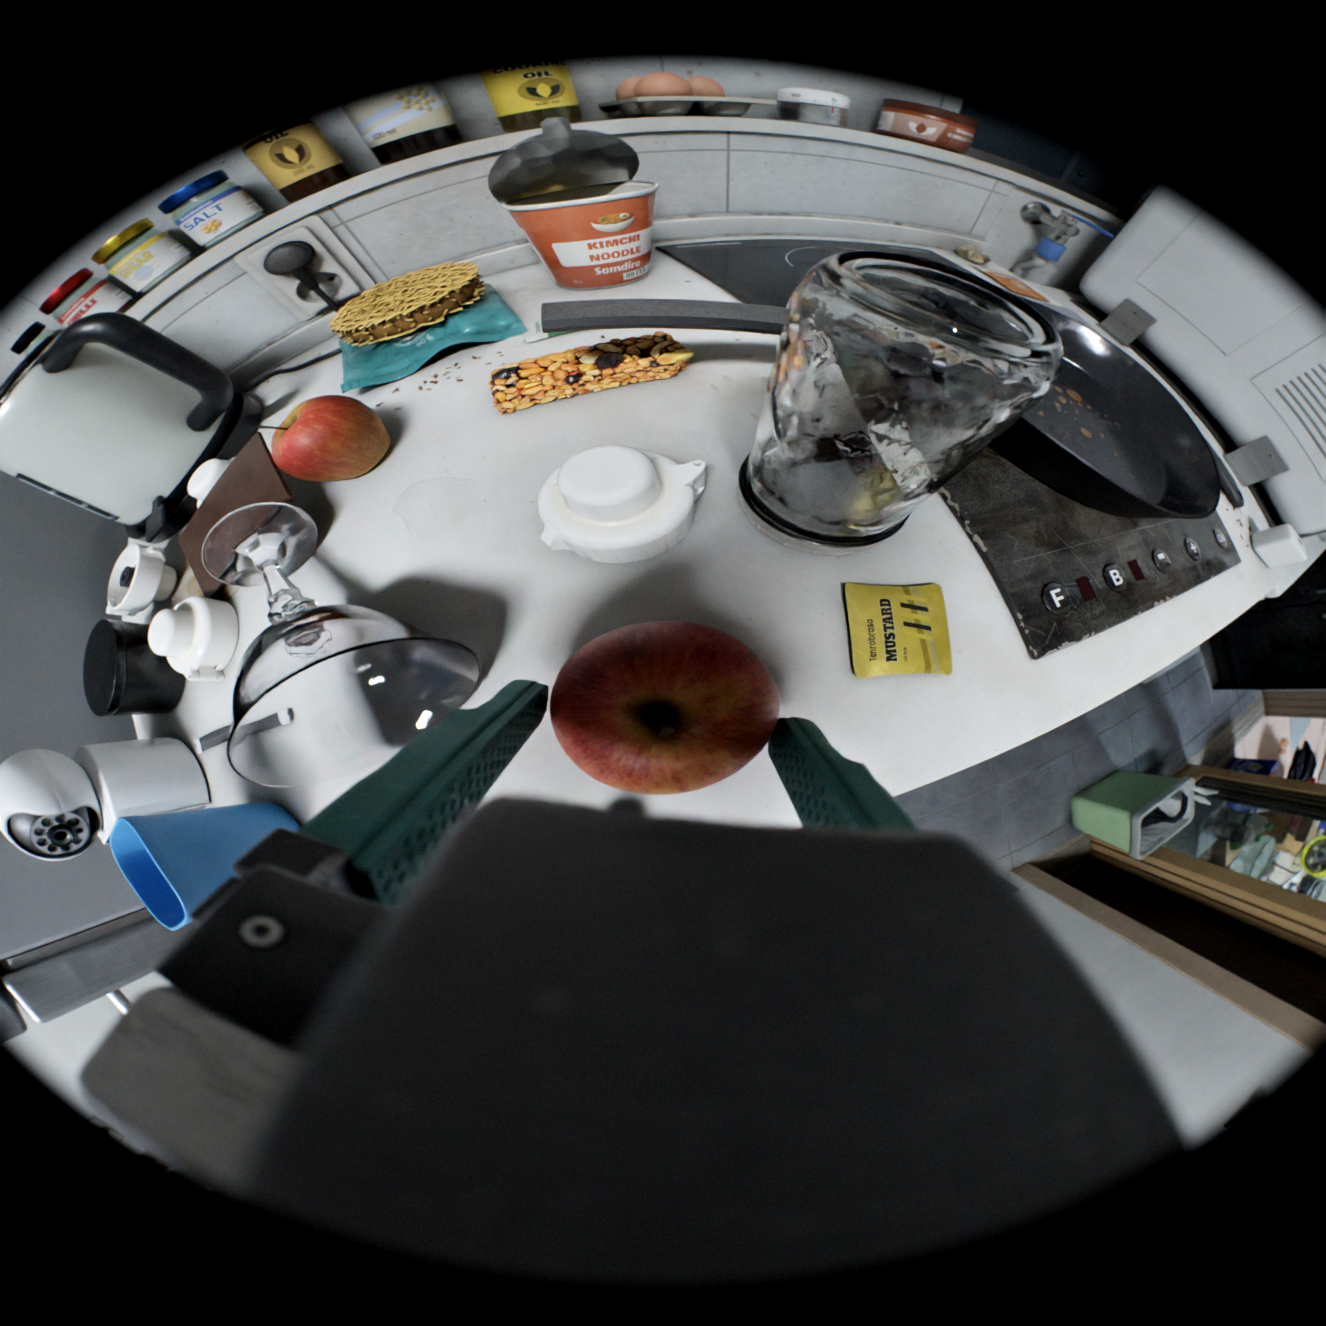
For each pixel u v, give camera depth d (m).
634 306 0.114
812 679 0.176
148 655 0.165
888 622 0.168
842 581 0.176
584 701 0.116
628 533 0.155
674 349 0.169
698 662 0.114
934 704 0.172
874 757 0.173
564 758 0.181
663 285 0.188
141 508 0.161
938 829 0.997
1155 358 0.172
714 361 0.183
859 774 0.097
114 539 0.224
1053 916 0.683
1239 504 0.146
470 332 0.180
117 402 0.080
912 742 0.172
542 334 0.188
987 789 0.994
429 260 0.159
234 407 0.180
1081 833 0.959
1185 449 0.130
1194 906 0.461
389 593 0.188
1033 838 0.973
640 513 0.153
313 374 0.203
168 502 0.176
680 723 0.117
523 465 0.186
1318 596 0.355
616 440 0.184
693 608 0.179
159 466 0.146
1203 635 0.160
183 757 0.183
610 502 0.139
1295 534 0.102
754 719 0.116
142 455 0.127
